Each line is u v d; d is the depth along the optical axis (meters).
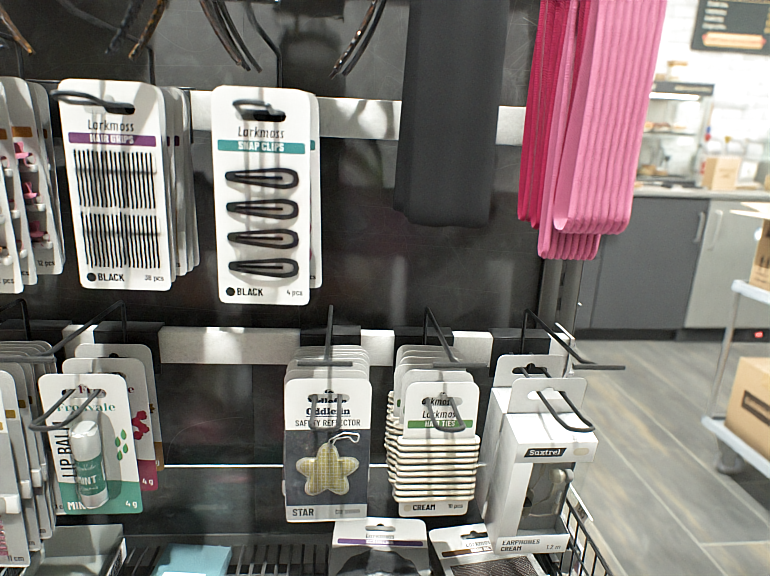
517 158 0.503
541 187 0.402
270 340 0.486
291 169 0.345
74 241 0.497
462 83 0.333
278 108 0.336
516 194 0.513
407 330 0.500
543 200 0.400
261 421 0.561
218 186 0.348
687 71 3.639
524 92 0.487
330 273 0.522
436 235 0.519
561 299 0.538
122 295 0.514
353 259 0.520
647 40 0.317
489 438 0.481
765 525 1.836
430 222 0.358
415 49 0.352
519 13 0.469
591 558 1.657
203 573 0.527
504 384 0.476
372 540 0.535
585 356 3.180
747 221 3.243
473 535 0.563
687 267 3.290
